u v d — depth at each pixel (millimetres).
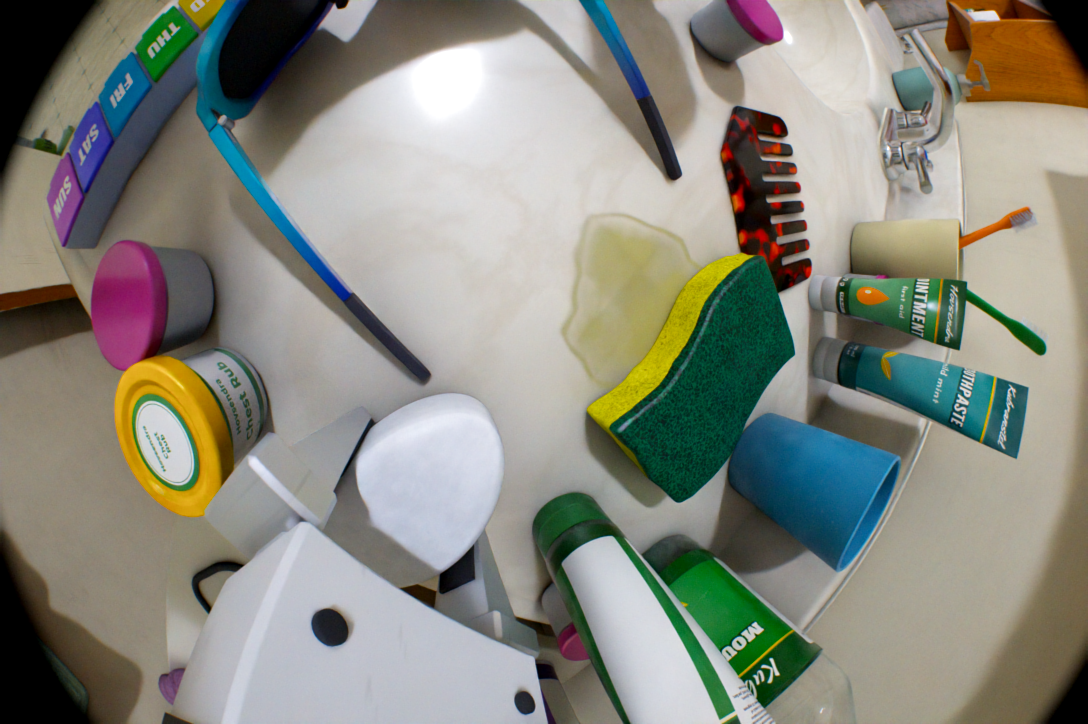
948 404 113
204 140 59
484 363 126
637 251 138
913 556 128
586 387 145
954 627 70
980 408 94
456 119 99
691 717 52
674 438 136
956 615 74
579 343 139
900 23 386
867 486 112
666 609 90
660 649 74
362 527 88
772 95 149
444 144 101
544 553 134
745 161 146
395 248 104
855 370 180
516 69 101
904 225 162
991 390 92
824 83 268
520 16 93
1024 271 108
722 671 70
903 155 213
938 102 130
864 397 214
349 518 86
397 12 74
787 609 164
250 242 81
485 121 103
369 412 114
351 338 106
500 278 121
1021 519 63
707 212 148
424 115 95
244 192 75
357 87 81
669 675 65
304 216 88
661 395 128
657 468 137
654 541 190
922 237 146
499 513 144
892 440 176
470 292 118
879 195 228
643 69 118
